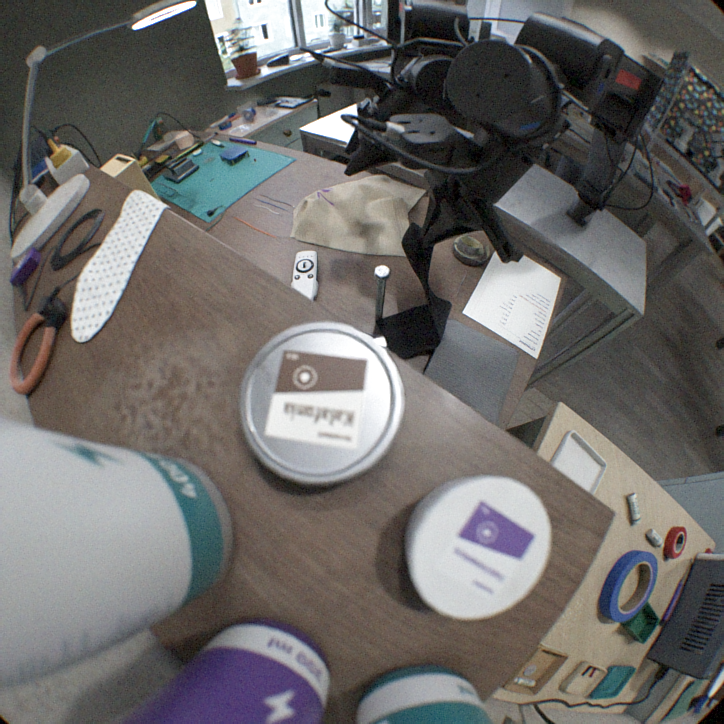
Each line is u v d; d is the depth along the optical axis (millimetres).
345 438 95
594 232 489
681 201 704
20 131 322
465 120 2212
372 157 327
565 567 86
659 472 906
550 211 510
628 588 198
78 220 205
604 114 201
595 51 70
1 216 264
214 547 81
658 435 986
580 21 1061
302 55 1091
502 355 408
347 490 109
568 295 1338
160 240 173
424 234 293
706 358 1120
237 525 103
